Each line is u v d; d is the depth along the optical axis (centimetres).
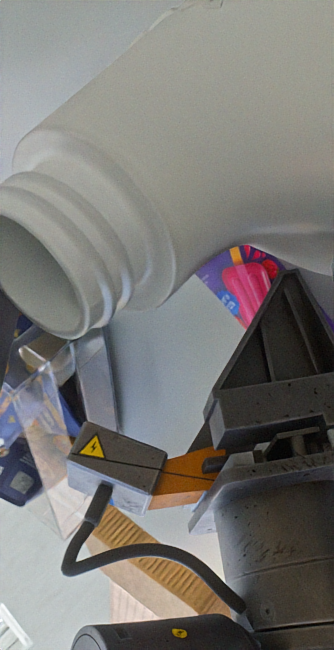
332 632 17.1
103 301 8.2
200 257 8.8
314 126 9.2
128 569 177.9
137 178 8.0
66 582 369.5
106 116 8.7
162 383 47.6
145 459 24.0
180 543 64.8
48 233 7.9
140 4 29.4
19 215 8.1
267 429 21.7
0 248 9.8
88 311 8.0
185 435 49.3
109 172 8.3
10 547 258.9
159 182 8.1
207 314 38.3
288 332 26.3
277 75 9.3
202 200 8.4
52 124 9.0
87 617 500.2
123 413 56.6
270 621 18.2
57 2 34.0
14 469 56.2
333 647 16.8
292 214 9.9
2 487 55.2
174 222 8.1
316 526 19.7
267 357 24.9
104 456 24.3
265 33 9.6
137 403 53.1
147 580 168.9
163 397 48.7
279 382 22.4
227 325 37.2
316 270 12.6
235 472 20.3
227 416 21.7
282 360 25.3
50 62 37.4
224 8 10.2
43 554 300.3
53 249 7.8
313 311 26.0
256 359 25.6
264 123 9.1
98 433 25.2
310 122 9.2
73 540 22.8
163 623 17.9
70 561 22.1
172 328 42.4
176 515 60.8
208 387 42.6
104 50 33.2
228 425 21.4
